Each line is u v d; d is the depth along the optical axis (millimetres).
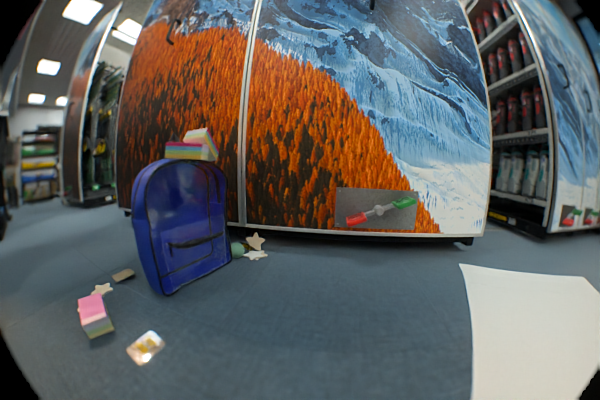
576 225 433
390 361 249
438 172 594
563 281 243
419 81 548
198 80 662
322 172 656
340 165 643
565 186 443
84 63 800
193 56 646
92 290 287
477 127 535
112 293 316
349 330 342
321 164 652
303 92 618
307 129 639
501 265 506
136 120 746
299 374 235
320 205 675
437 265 598
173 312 335
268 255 708
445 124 560
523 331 187
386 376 218
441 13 452
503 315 266
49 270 235
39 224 490
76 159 944
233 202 723
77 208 1109
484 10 661
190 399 148
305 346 300
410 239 690
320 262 666
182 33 630
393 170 619
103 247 543
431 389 168
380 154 617
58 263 298
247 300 433
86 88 817
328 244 840
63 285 230
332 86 601
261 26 586
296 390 203
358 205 655
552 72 328
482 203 578
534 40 314
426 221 628
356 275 574
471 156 560
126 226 855
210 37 620
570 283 209
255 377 220
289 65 606
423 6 462
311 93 615
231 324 341
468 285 435
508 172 966
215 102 668
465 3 753
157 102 709
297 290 493
